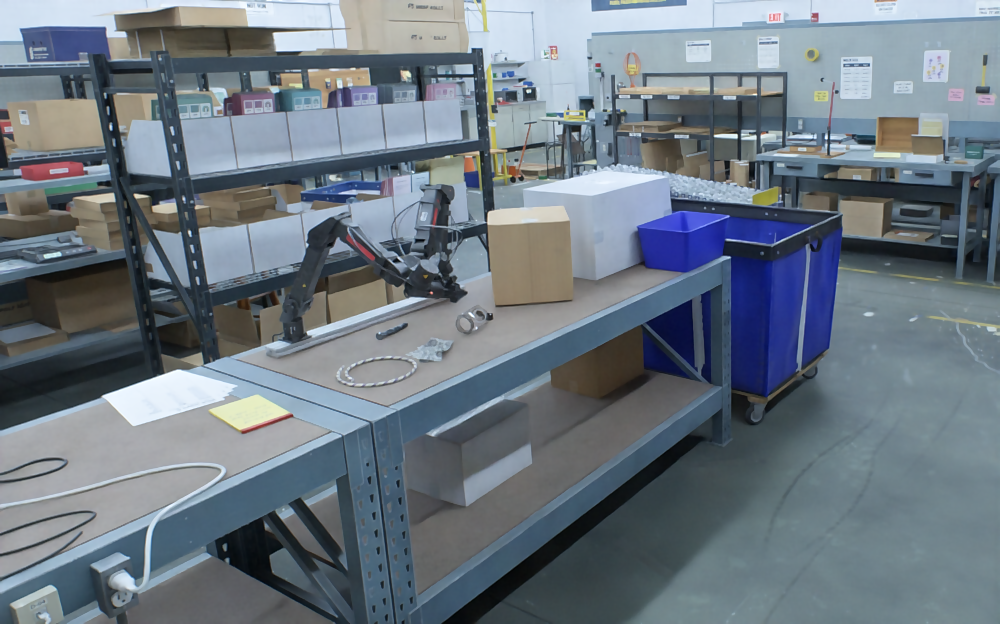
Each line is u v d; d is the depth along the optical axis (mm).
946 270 6655
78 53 5354
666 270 3410
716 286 3601
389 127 4756
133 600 1563
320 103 4366
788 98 7578
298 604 2281
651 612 2666
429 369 2385
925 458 3623
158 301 5254
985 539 3018
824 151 6979
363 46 4596
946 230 6458
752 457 3667
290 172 4084
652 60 8276
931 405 4157
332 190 6792
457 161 5220
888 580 2799
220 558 2582
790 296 3890
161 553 1645
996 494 3319
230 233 4020
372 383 2268
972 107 6729
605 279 3295
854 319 5504
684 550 2994
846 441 3796
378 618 2145
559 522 2770
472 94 11199
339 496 2059
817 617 2624
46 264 4234
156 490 1742
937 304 5783
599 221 3251
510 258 2925
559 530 2775
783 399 4269
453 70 14687
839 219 4286
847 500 3300
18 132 5173
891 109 7089
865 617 2619
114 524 1617
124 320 4947
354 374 2360
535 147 16203
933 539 3026
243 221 5069
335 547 2360
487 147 5214
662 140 8030
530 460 3025
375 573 2119
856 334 5214
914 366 4670
